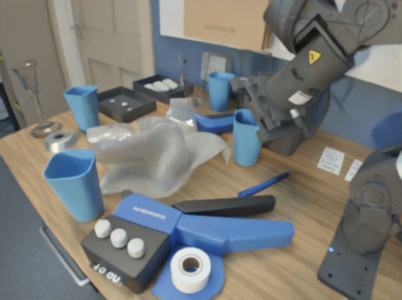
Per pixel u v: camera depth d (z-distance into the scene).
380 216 0.252
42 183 0.394
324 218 0.366
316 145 0.542
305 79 0.271
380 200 0.247
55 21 1.232
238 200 0.350
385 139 0.518
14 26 1.112
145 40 0.840
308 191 0.416
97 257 0.250
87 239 0.265
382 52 0.428
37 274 1.069
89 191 0.301
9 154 0.455
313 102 0.427
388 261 0.303
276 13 0.260
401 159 0.231
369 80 0.468
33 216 1.359
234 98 0.739
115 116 0.572
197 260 0.273
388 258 0.306
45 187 0.387
